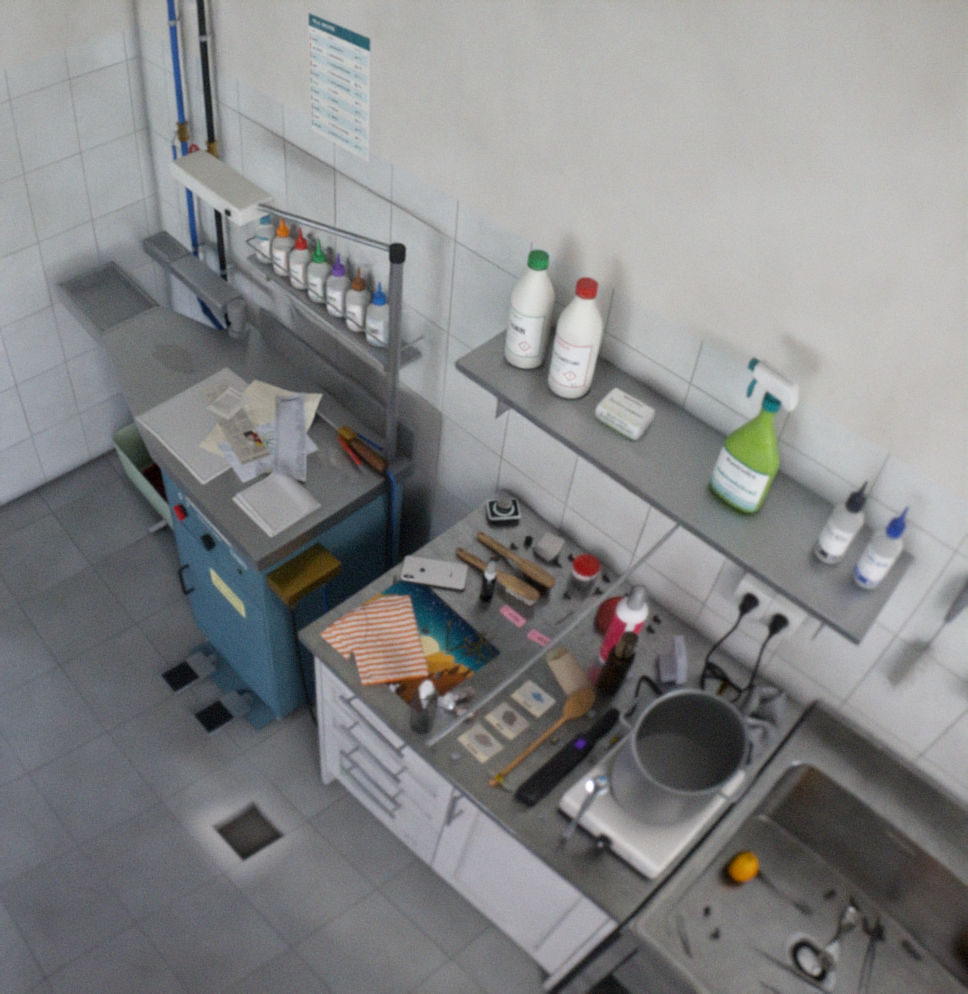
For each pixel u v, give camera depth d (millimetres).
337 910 1977
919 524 1234
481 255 1917
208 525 2208
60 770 2334
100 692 2589
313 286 2362
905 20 1030
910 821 1304
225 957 1846
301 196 2394
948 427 1151
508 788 1488
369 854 2131
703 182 1410
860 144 1155
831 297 1277
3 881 1984
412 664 1738
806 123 1219
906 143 1092
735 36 1266
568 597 1862
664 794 1241
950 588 1203
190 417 2354
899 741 1359
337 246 2344
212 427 2324
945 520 1188
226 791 2311
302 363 2479
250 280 2799
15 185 2753
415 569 1946
